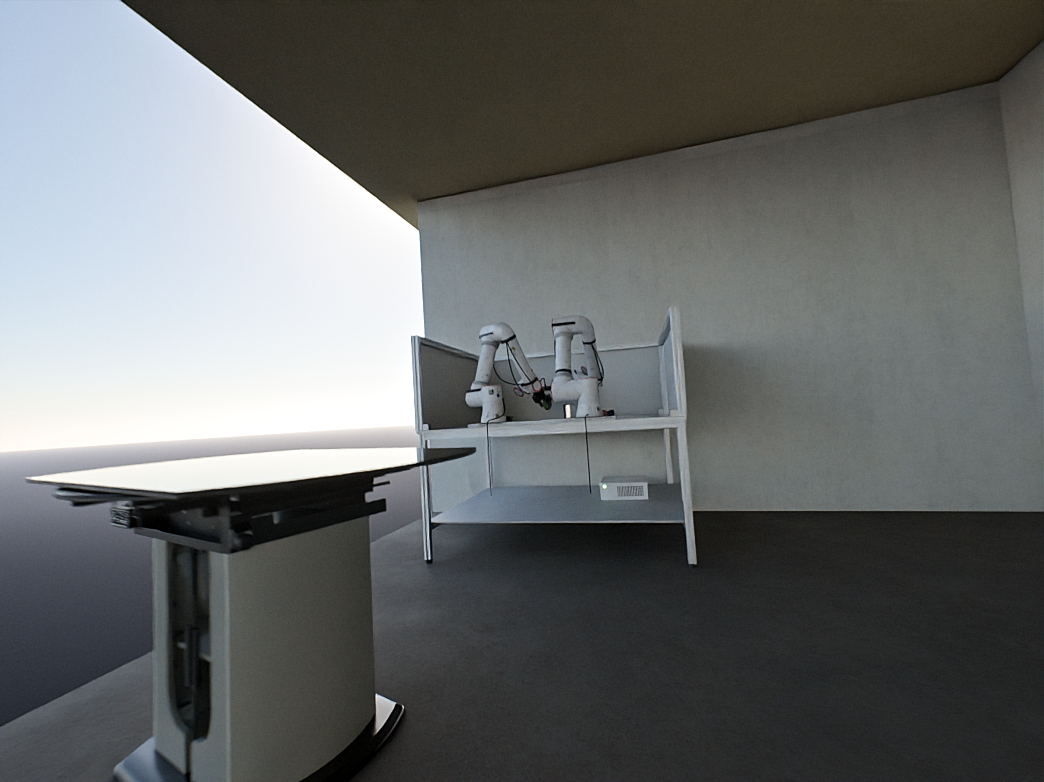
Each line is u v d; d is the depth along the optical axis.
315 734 1.108
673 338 2.413
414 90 2.916
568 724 1.247
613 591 2.126
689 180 3.716
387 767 1.137
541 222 4.032
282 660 1.070
